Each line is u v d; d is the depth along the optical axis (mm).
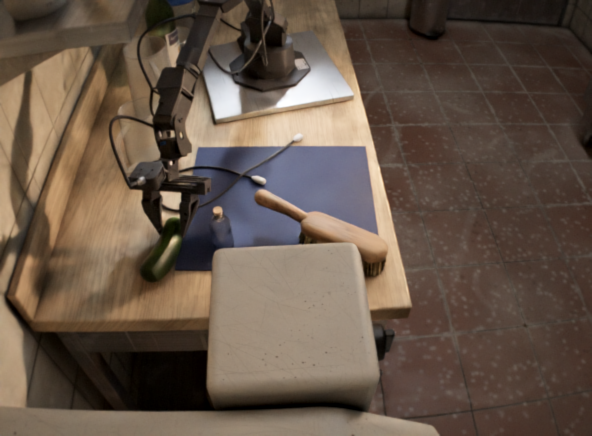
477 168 2374
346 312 488
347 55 1400
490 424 1557
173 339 956
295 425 434
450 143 2496
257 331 476
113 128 1196
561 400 1593
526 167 2380
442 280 1951
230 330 477
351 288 507
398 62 3001
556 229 2113
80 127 1116
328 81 1283
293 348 464
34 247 865
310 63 1342
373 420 467
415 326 1819
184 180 884
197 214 1002
